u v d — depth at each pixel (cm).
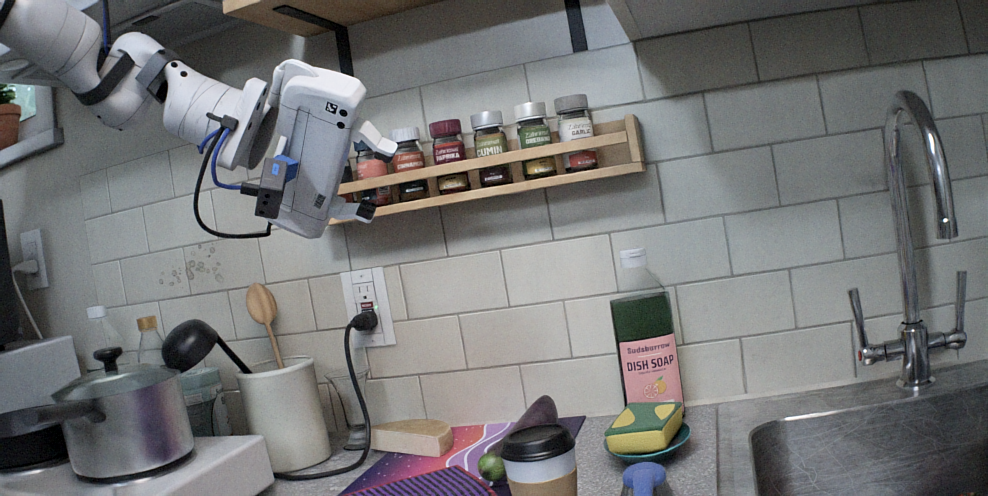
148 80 72.8
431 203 100.6
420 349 110.3
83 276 127.5
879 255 92.9
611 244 102.0
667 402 88.1
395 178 101.6
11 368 107.4
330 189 77.8
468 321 108.0
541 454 62.5
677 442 84.6
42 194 129.0
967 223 89.1
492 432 103.6
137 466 75.8
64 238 128.1
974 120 87.5
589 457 87.8
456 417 109.8
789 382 97.3
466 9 104.7
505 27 103.5
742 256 97.5
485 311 107.4
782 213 95.7
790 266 96.0
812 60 92.8
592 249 102.6
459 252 107.4
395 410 112.2
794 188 95.0
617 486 77.2
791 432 86.6
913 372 85.0
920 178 90.4
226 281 118.0
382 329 111.0
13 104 132.8
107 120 73.2
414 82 107.6
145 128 120.7
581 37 100.6
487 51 104.5
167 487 73.4
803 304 96.0
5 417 95.2
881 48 90.2
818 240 94.8
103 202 123.7
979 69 86.6
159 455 77.7
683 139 98.2
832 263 94.6
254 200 115.3
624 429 80.9
